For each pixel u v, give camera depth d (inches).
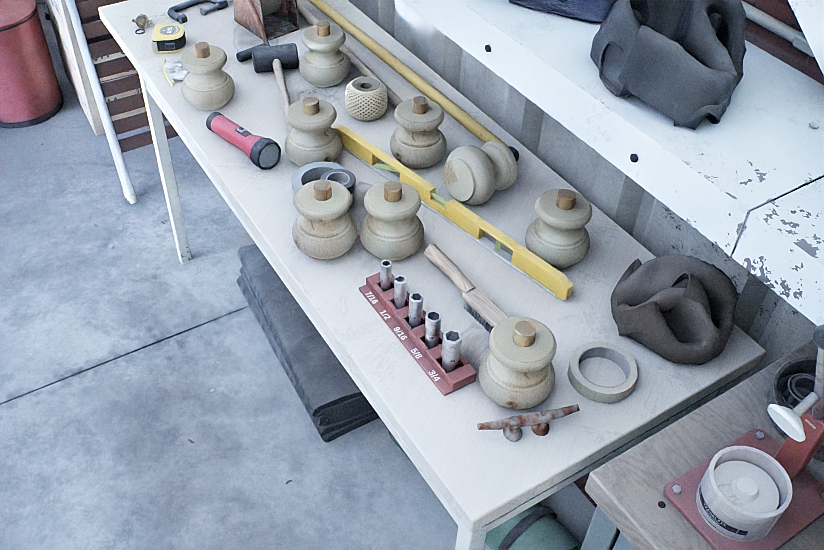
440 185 62.19
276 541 73.55
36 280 96.17
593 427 46.62
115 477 77.61
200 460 79.36
